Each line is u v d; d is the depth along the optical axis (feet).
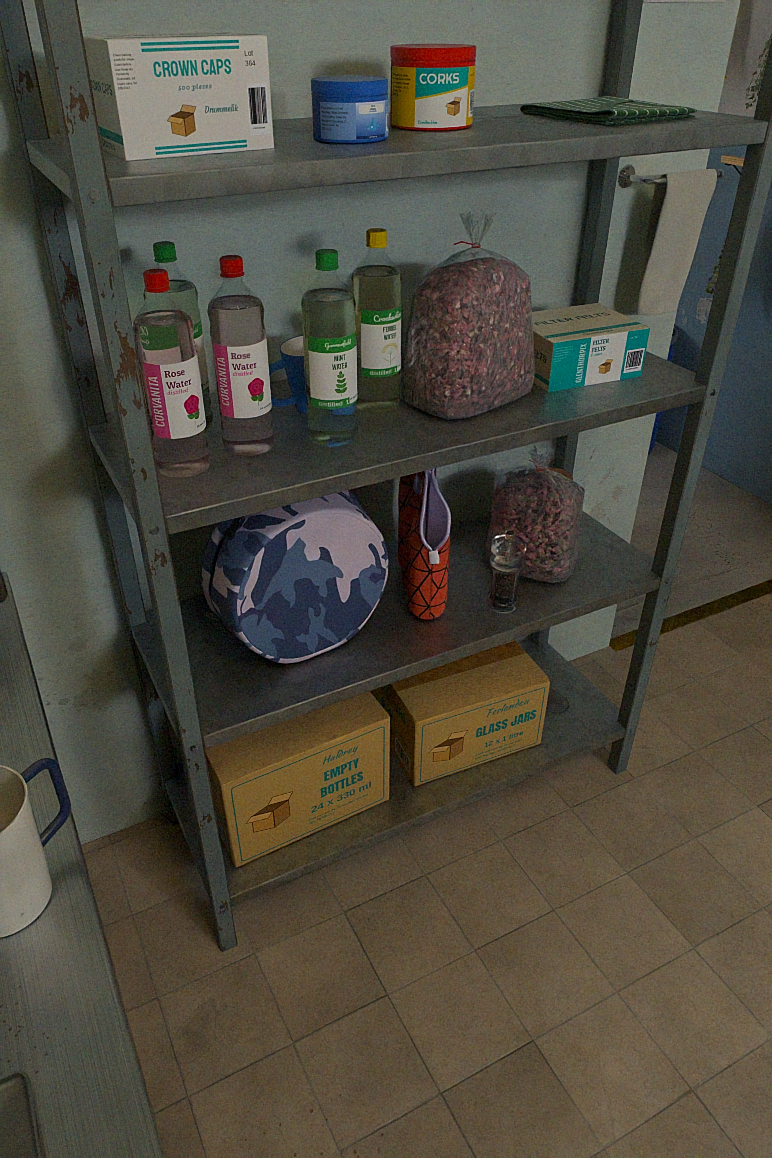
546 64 4.829
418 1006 5.275
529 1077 4.928
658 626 5.987
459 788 6.048
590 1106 4.798
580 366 4.832
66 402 4.553
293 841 5.652
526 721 6.169
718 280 4.652
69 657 5.394
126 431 3.417
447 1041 5.099
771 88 4.079
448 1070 4.961
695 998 5.311
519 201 5.205
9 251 4.057
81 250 4.201
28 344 4.313
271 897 5.916
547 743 6.407
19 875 2.731
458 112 3.851
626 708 6.459
